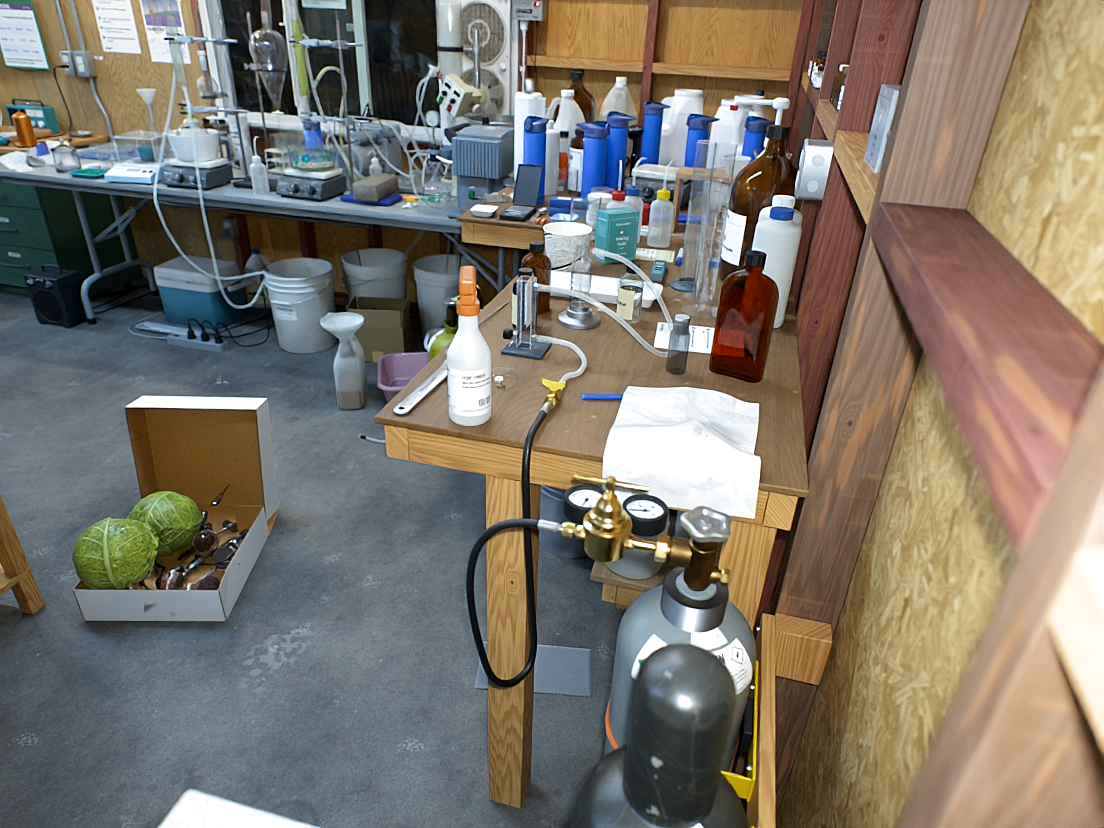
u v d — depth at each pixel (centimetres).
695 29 294.0
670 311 149.8
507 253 359.7
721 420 109.8
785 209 135.7
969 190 76.3
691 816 63.4
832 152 131.9
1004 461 35.2
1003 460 35.3
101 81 363.2
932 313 51.5
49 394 290.2
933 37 71.0
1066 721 31.1
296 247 389.1
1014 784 33.4
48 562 205.1
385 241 373.9
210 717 163.1
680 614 85.7
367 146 308.9
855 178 98.9
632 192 187.1
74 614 188.4
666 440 99.5
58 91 372.1
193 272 341.0
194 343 332.3
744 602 108.3
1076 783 32.5
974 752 33.4
